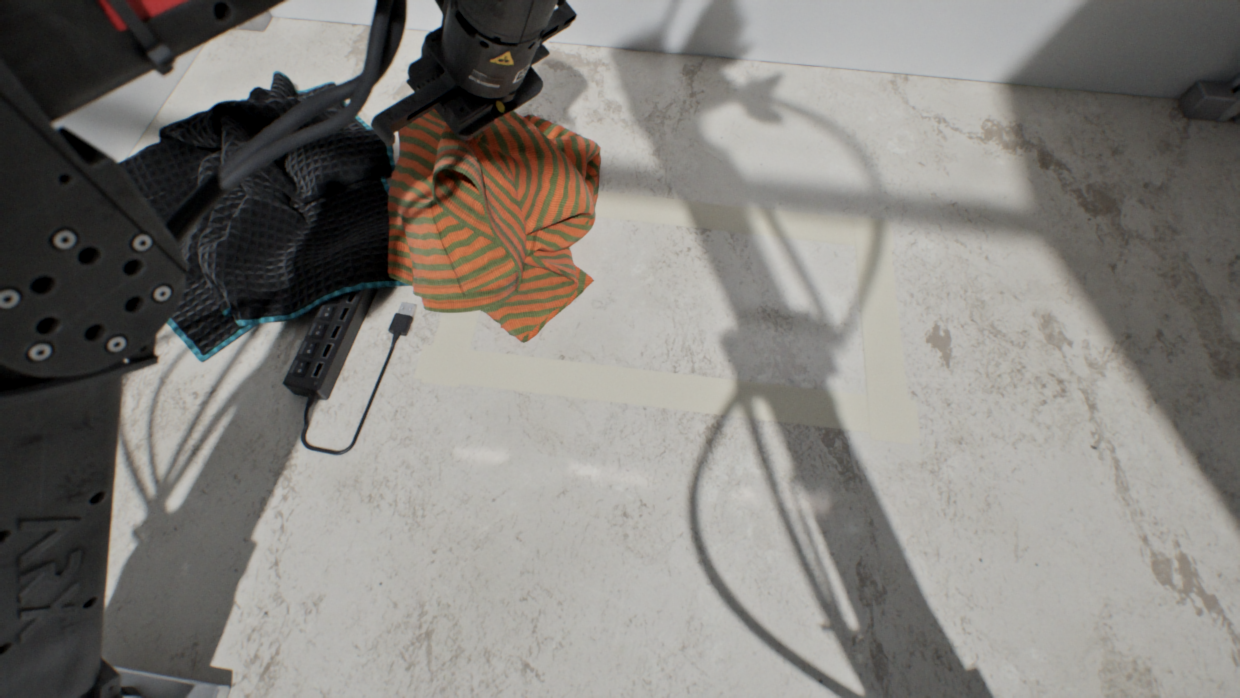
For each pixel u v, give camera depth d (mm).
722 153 635
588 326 540
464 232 517
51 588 246
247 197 545
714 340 533
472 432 496
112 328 197
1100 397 504
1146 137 639
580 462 483
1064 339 530
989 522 458
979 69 669
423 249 525
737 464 481
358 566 448
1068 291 552
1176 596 433
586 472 479
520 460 484
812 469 479
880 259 570
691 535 456
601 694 409
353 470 482
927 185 612
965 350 526
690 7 657
